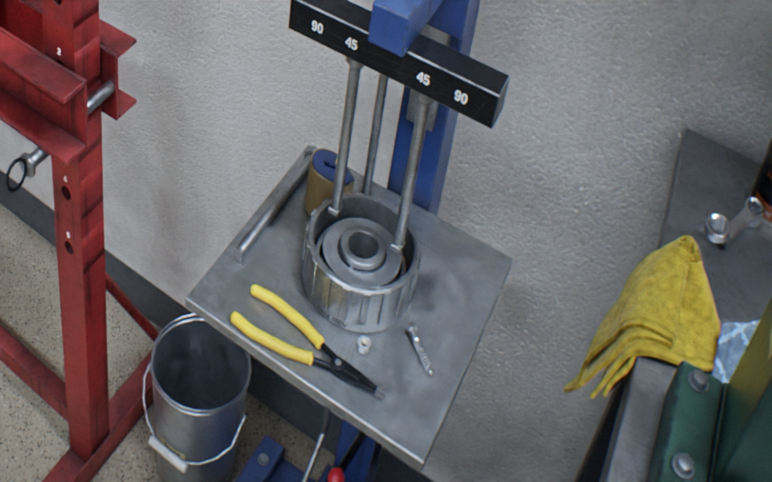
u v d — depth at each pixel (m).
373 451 1.388
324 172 1.108
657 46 1.013
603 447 1.158
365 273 1.004
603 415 1.179
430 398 0.919
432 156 1.115
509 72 1.176
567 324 1.238
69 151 1.277
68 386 1.627
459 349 0.969
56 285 2.071
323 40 0.940
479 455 1.448
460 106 0.848
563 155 1.157
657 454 0.635
